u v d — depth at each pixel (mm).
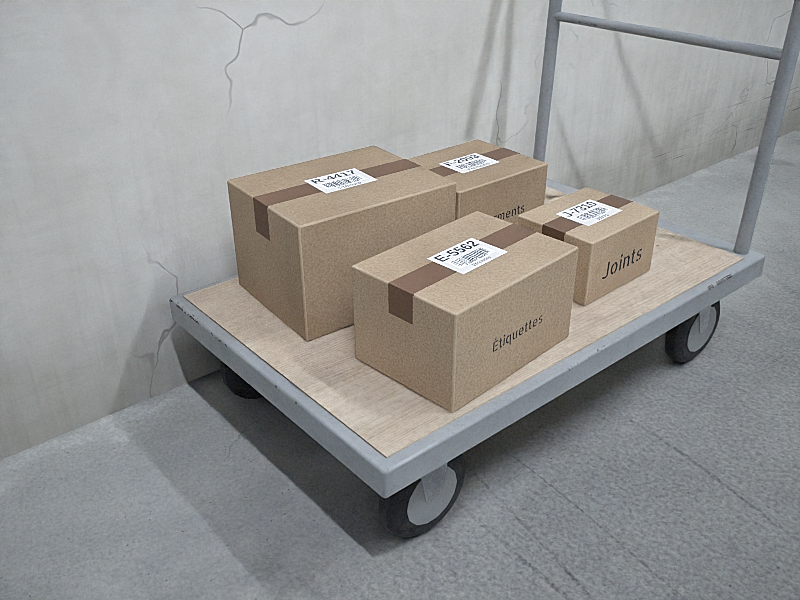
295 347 1244
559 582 1137
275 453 1383
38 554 1187
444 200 1309
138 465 1358
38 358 1346
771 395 1523
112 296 1392
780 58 1368
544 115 1799
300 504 1275
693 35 1478
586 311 1337
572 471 1339
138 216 1367
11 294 1275
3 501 1284
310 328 1247
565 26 1898
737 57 2476
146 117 1309
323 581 1140
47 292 1313
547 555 1180
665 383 1559
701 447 1392
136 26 1243
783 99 1386
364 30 1526
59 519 1249
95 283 1362
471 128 1821
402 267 1130
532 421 1457
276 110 1466
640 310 1339
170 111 1333
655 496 1287
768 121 1411
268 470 1345
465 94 1767
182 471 1344
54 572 1157
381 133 1651
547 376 1178
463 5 1664
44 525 1238
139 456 1378
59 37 1176
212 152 1413
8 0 1115
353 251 1237
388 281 1093
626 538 1209
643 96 2222
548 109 1795
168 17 1270
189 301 1376
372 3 1514
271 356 1223
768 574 1147
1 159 1188
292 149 1522
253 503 1277
